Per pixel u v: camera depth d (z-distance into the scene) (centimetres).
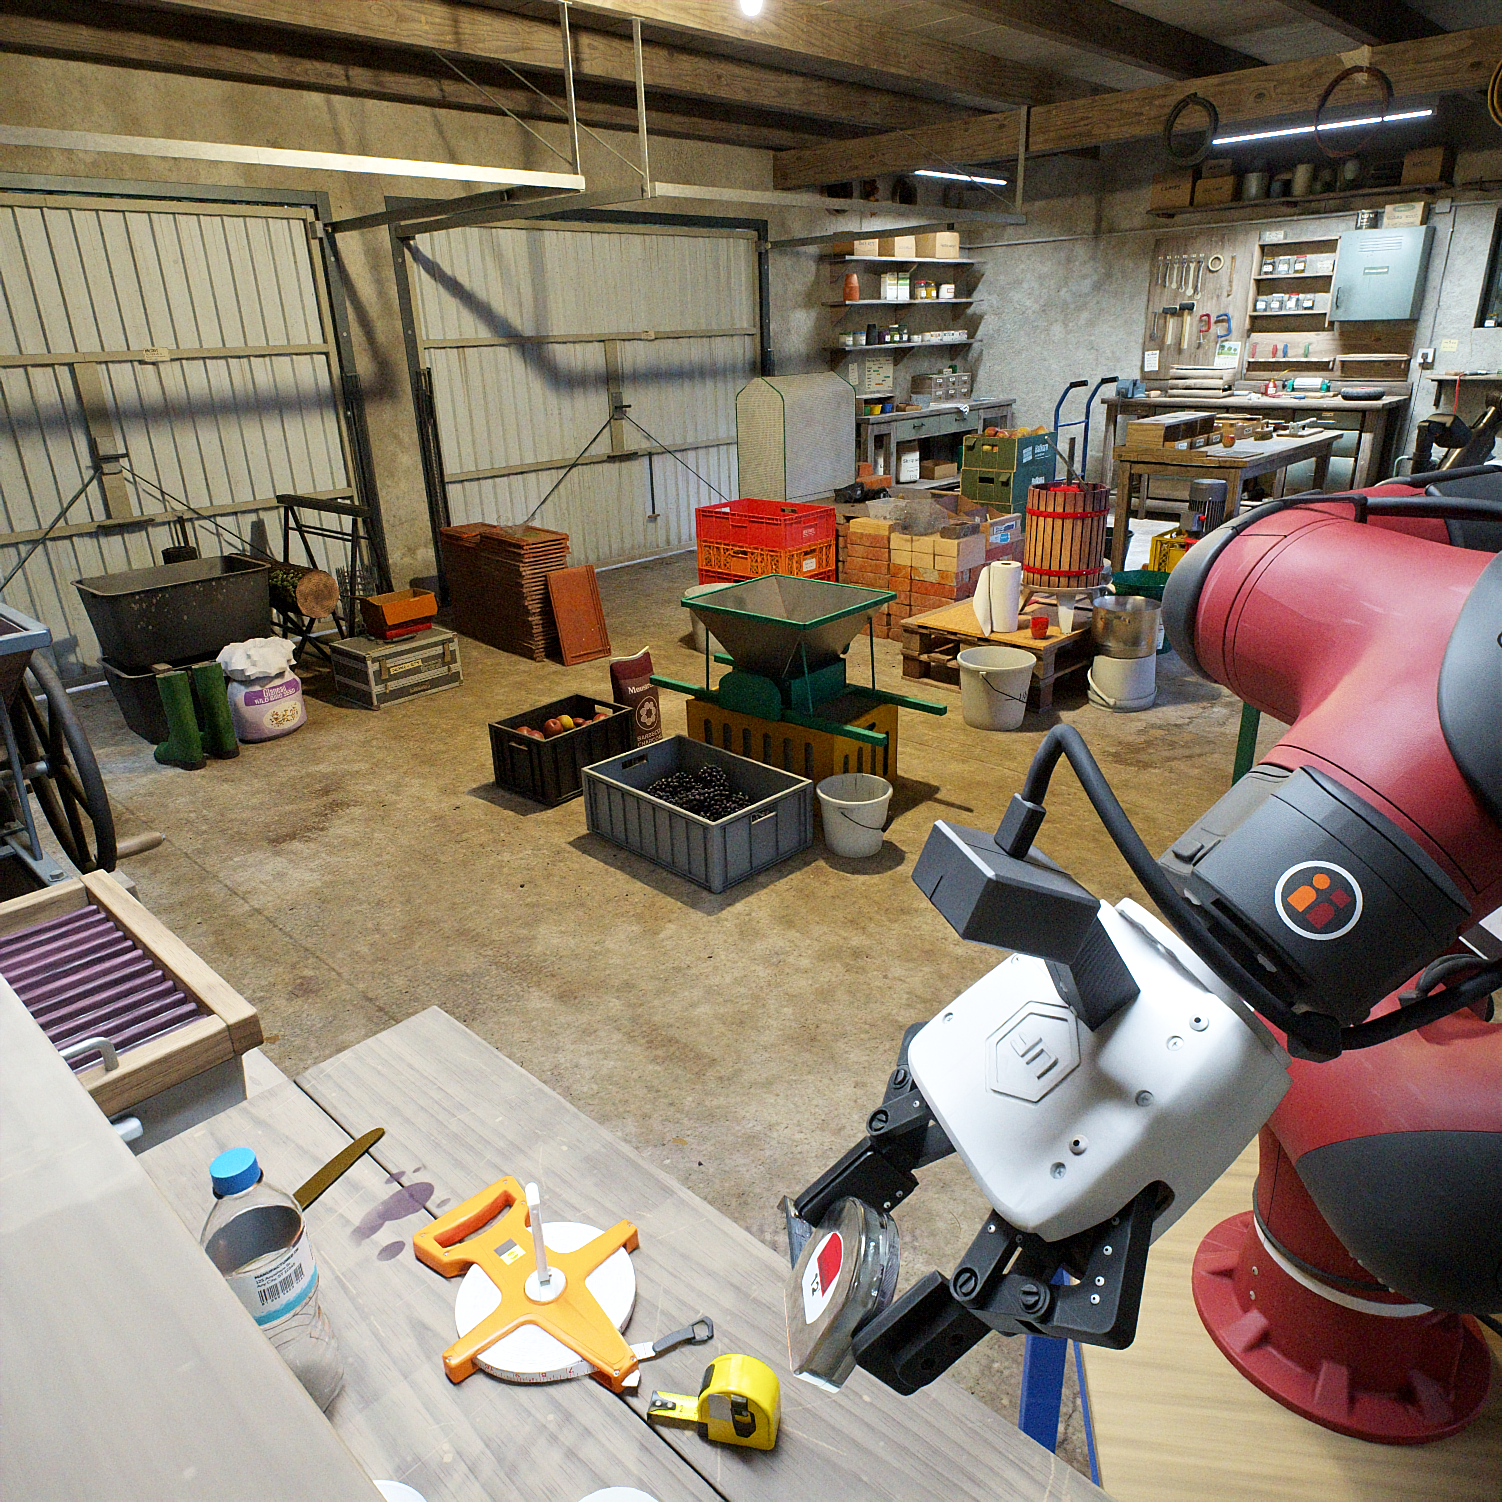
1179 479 778.3
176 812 360.0
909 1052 40.5
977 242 900.7
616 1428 69.5
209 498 519.7
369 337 552.1
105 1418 17.9
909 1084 42.0
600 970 262.4
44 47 409.8
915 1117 39.9
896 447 856.0
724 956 266.4
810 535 520.6
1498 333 678.3
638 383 691.6
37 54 427.9
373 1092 101.3
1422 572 37.2
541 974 261.6
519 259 611.5
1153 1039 33.8
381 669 447.8
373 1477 67.0
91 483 482.2
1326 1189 57.7
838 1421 69.4
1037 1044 36.7
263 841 336.8
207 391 508.3
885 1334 34.5
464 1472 67.1
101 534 487.9
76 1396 18.3
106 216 462.9
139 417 490.0
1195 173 755.2
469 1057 105.7
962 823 332.1
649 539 732.1
